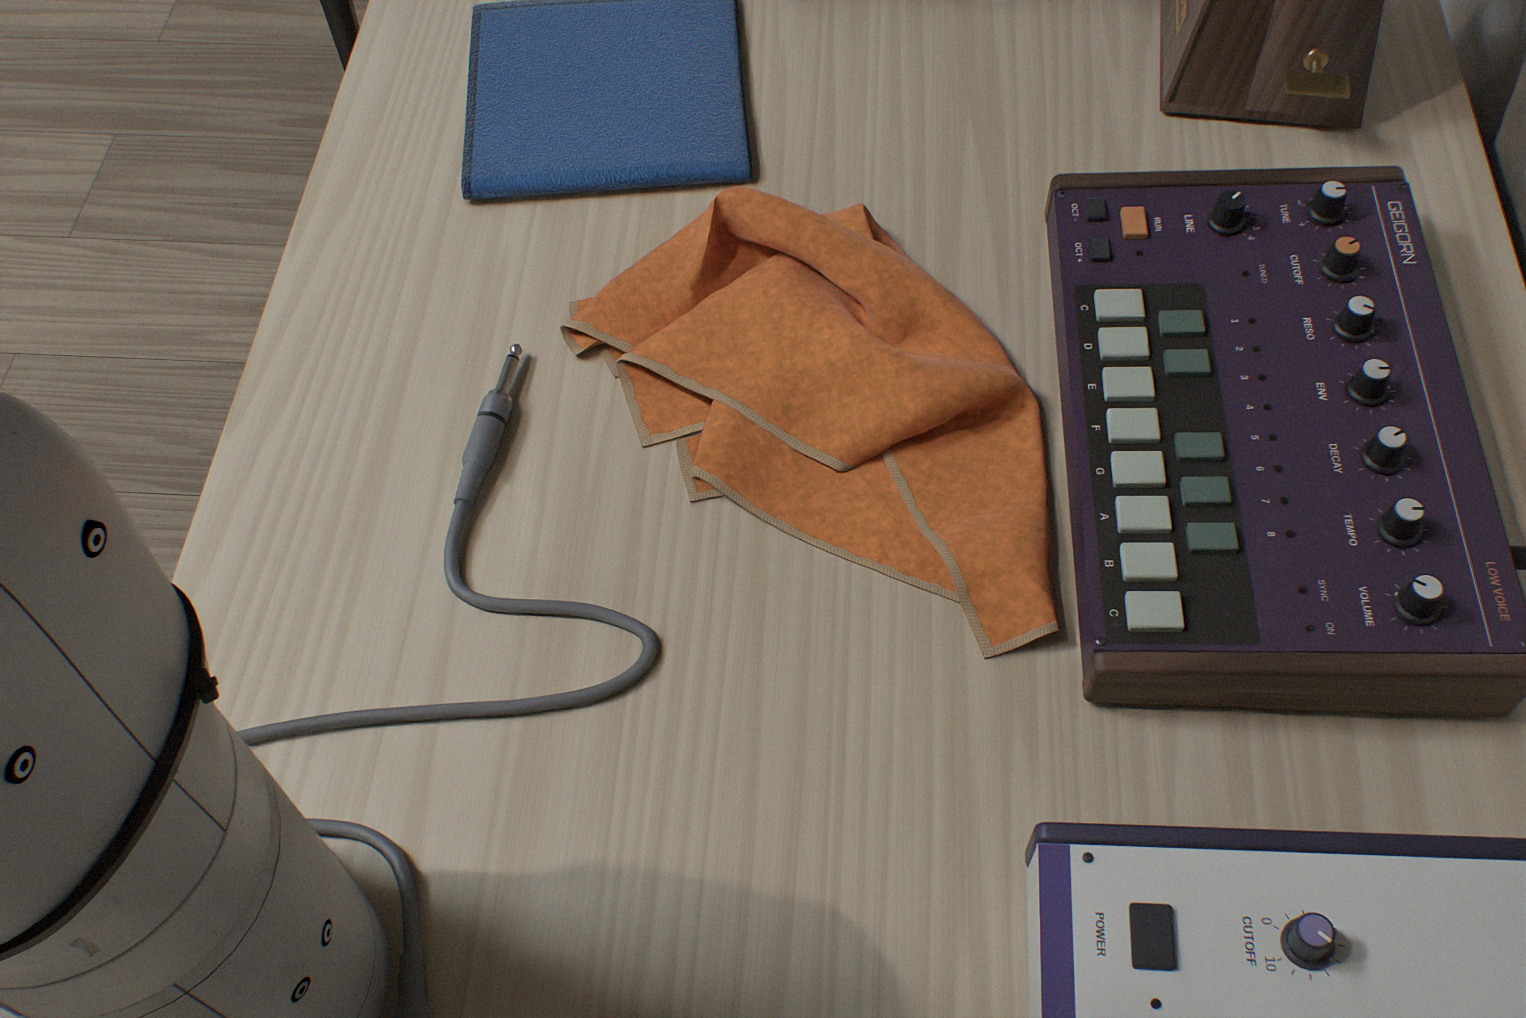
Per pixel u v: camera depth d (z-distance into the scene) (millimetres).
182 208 1829
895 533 613
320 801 553
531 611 593
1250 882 485
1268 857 489
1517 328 670
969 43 789
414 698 577
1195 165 733
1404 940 468
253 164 1870
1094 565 569
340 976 462
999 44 788
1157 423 600
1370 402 597
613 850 540
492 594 603
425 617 597
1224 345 624
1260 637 545
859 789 551
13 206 1837
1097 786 550
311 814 550
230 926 383
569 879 534
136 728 317
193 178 1859
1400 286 634
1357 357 614
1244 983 468
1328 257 636
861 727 565
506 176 722
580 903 529
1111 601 559
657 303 670
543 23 791
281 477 638
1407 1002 458
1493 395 648
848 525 616
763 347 649
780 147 747
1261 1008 463
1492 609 544
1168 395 612
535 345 677
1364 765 552
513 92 760
